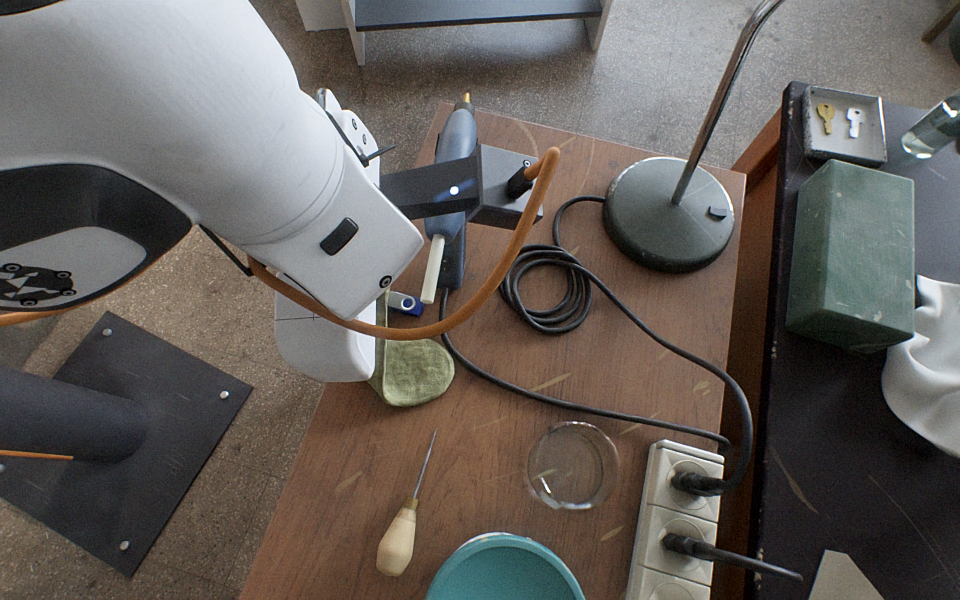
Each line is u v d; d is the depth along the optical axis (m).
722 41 1.748
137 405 1.228
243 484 1.193
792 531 0.472
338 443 0.481
